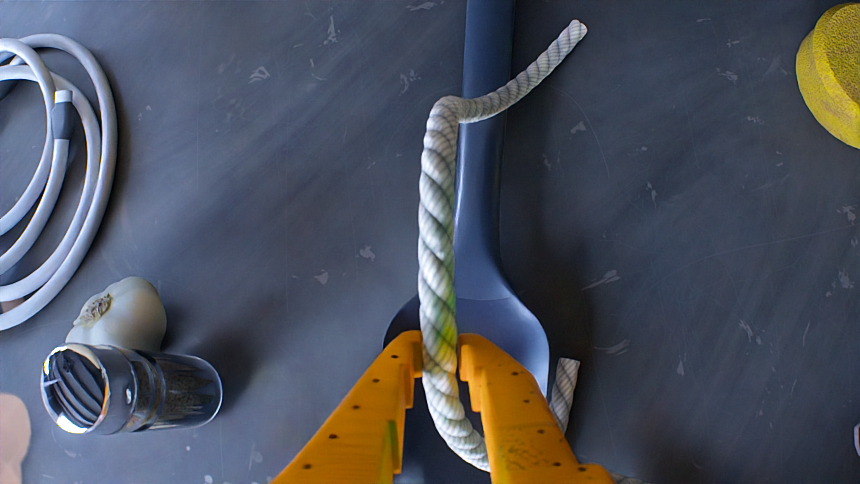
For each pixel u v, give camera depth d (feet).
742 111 0.876
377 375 0.460
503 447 0.391
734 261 0.831
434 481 0.747
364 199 0.901
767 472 0.766
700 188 0.858
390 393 0.441
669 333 0.820
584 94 0.904
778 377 0.792
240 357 0.870
